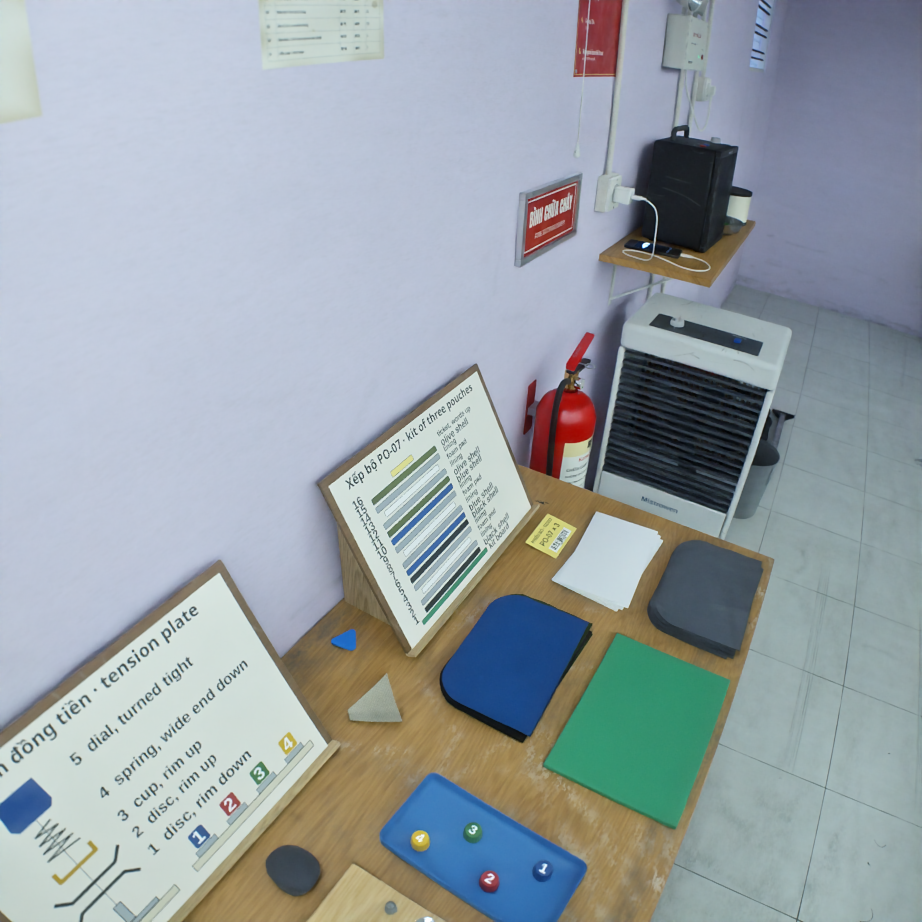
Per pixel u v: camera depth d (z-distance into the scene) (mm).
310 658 1007
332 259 820
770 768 1628
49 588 599
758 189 4459
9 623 566
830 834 1450
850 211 4157
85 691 632
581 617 1089
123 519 661
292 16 618
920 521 2517
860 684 1845
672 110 1938
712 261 1727
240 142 630
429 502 1084
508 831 777
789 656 1956
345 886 701
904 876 1336
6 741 561
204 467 745
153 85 520
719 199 1730
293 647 1023
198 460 733
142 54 498
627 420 1980
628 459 2047
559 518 1304
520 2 979
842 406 3335
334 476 938
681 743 874
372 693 951
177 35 519
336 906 680
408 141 867
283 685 827
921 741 1654
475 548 1162
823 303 4581
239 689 777
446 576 1096
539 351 1560
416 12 779
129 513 666
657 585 1152
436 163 942
